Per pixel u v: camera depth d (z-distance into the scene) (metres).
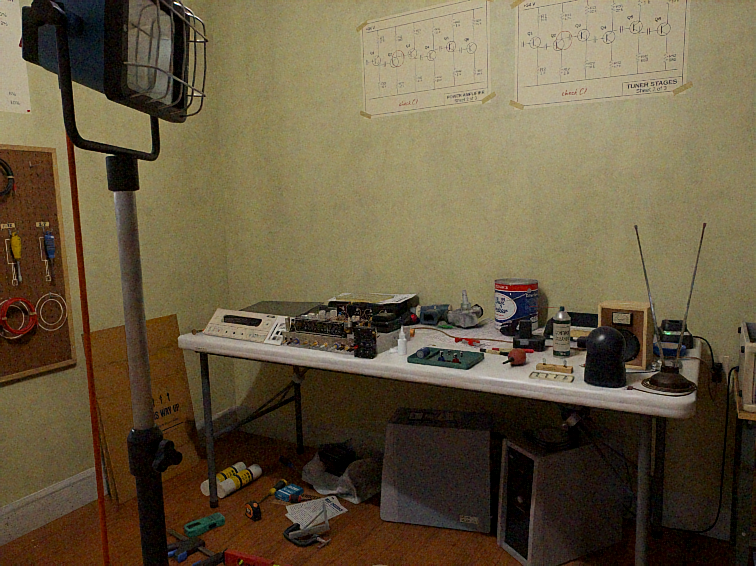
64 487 2.400
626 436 2.236
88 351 0.762
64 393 2.399
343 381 2.880
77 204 0.739
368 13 2.555
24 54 0.657
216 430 3.133
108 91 0.605
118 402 2.539
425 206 2.536
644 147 2.078
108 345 2.544
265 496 2.485
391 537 2.173
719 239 1.998
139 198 2.673
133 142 2.633
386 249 2.662
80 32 0.606
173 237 2.850
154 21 0.748
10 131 2.174
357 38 2.598
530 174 2.292
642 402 1.455
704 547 2.055
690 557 2.001
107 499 2.524
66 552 2.137
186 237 2.921
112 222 2.558
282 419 3.096
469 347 2.001
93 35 0.604
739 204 1.956
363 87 2.613
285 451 2.970
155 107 0.690
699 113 1.980
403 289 2.644
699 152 1.995
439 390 2.618
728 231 1.982
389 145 2.586
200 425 3.035
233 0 2.920
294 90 2.804
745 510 1.649
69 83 0.590
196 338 2.267
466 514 2.184
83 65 0.612
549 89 2.214
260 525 2.282
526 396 1.604
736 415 1.983
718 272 2.012
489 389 1.656
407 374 1.786
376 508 2.385
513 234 2.357
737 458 2.019
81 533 2.261
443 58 2.408
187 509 2.420
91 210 2.470
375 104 2.593
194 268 2.974
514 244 2.360
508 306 2.206
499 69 2.300
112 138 2.541
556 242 2.275
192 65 2.909
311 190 2.829
